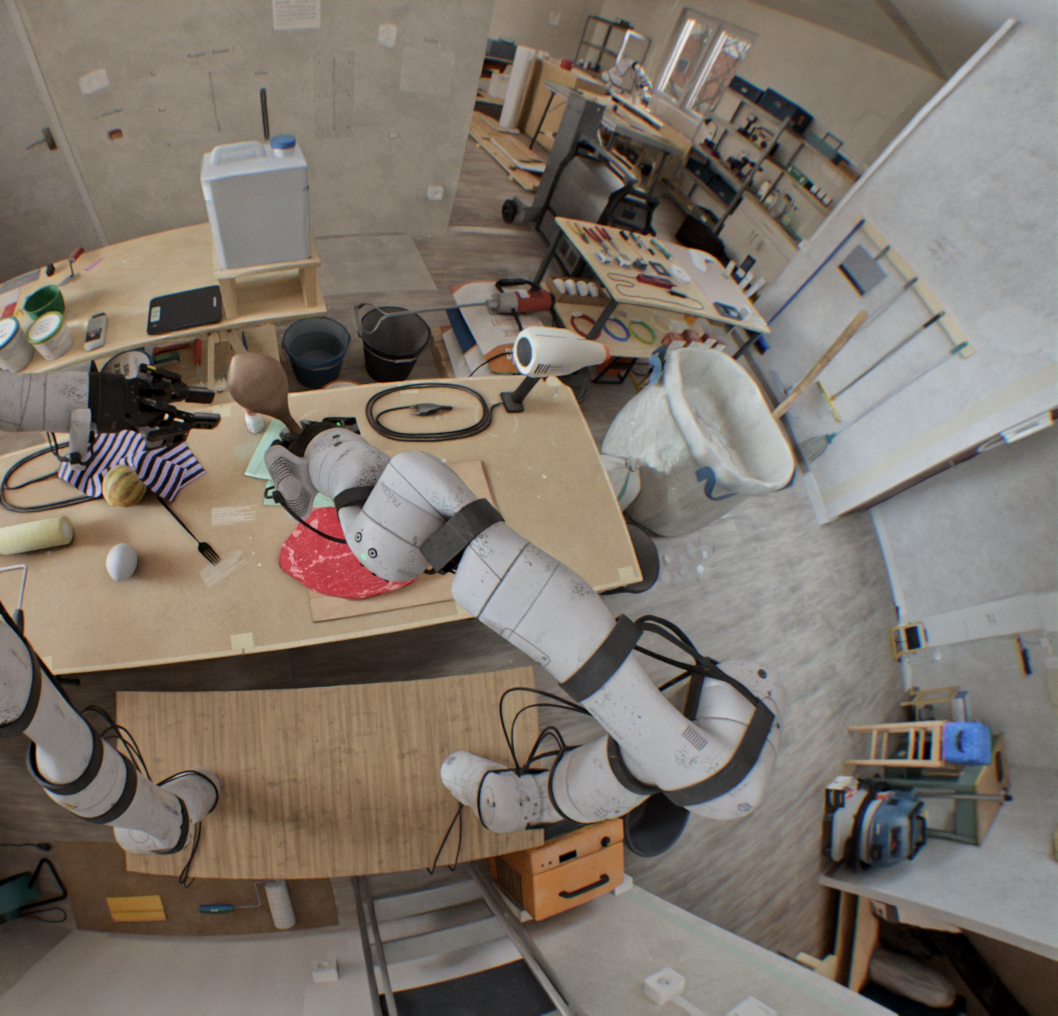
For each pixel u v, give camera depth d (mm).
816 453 1641
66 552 887
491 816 549
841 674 1462
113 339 1096
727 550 1708
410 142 1707
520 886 1047
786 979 306
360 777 848
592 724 1504
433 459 321
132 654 824
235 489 924
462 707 886
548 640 268
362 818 822
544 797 534
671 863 1288
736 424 1415
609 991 593
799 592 1629
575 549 879
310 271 984
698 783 200
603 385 1980
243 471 936
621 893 1022
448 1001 671
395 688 901
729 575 1669
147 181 1729
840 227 892
